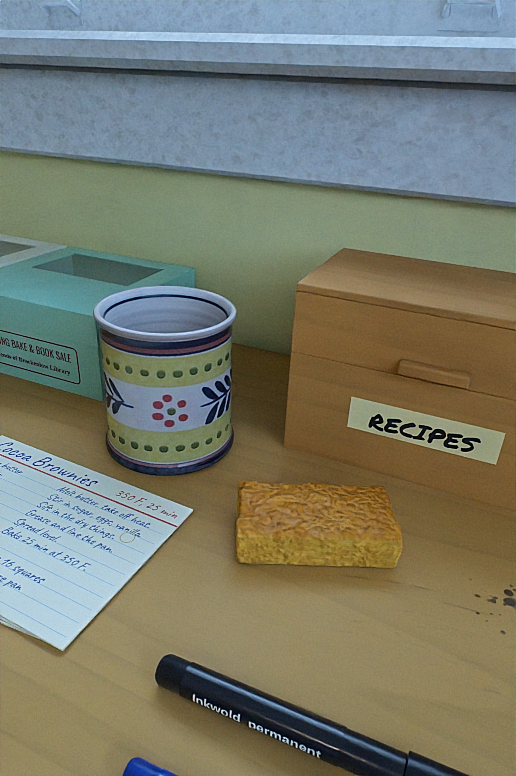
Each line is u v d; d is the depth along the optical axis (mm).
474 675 235
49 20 543
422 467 343
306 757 203
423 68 348
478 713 221
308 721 200
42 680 224
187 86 443
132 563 277
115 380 325
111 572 271
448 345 304
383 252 451
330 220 457
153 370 311
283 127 426
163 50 408
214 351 322
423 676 234
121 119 478
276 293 505
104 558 279
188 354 311
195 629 249
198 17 488
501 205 393
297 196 460
